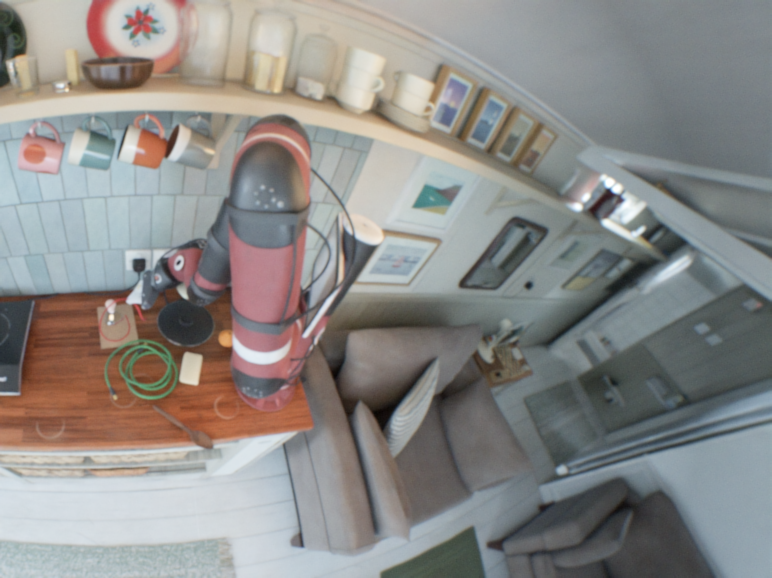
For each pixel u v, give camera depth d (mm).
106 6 433
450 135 555
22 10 432
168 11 450
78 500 1538
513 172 523
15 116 467
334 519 954
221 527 1437
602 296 1244
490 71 373
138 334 1067
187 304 1121
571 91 242
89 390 949
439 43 374
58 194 834
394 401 1196
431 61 434
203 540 1396
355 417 1044
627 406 1053
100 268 1086
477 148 552
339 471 965
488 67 365
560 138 440
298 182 301
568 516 655
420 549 1191
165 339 1054
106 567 1326
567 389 1600
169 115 661
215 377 967
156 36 493
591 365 1725
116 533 1437
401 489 793
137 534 1433
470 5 204
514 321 1525
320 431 1106
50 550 1371
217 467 1321
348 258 483
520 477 1268
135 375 977
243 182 324
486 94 423
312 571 1245
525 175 561
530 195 490
